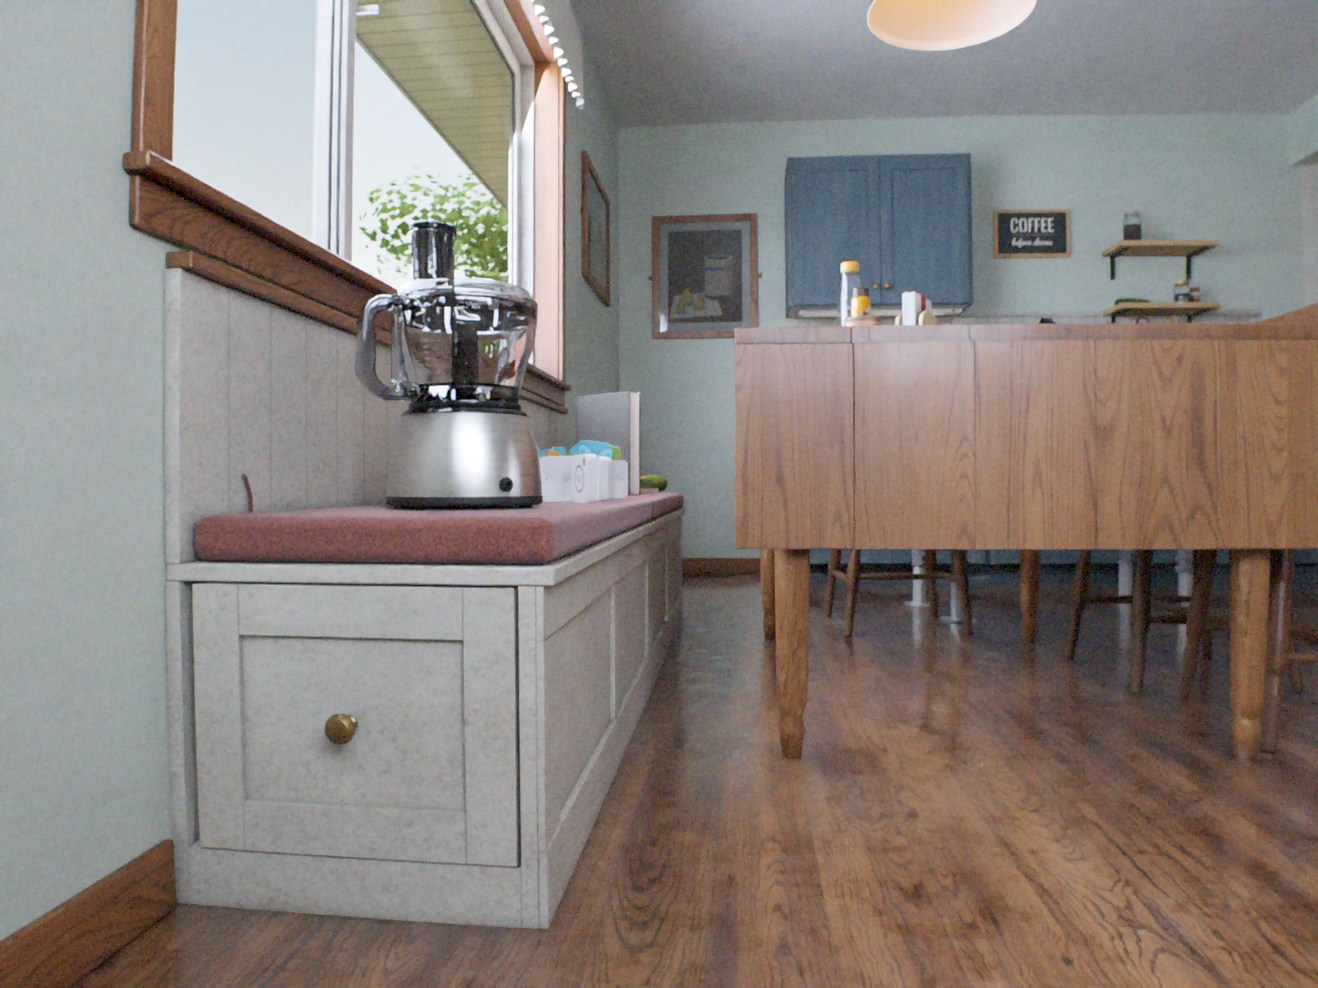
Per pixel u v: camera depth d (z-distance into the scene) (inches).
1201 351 55.33
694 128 184.82
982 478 56.76
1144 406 55.72
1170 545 55.64
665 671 89.02
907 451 57.20
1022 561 104.22
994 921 37.27
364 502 58.10
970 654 96.42
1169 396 55.56
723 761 60.05
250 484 44.29
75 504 33.21
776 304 183.55
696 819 49.58
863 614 126.47
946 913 38.12
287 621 37.85
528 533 37.42
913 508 57.20
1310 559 152.01
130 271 36.29
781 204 183.25
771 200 183.44
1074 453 56.18
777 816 49.94
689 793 53.82
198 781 38.34
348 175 65.94
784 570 59.97
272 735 38.30
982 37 82.34
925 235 168.51
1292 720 67.21
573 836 42.75
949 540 57.00
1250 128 173.83
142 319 37.12
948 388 56.91
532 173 123.99
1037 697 76.70
